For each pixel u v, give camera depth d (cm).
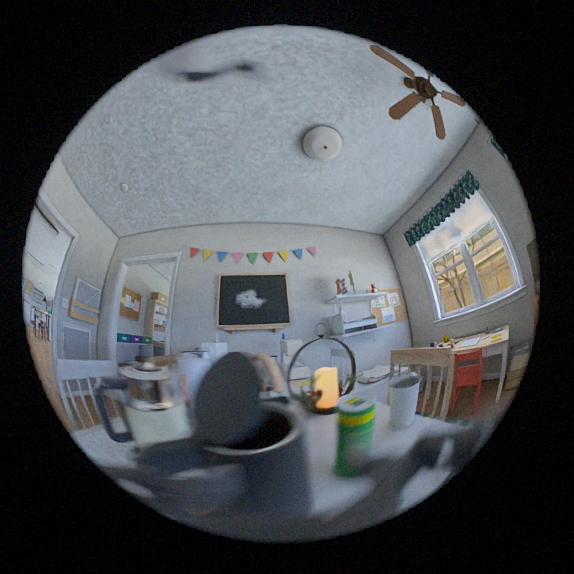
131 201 114.3
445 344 99.5
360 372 148.9
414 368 155.5
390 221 199.5
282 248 191.2
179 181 117.4
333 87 44.2
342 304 176.1
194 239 178.8
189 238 178.4
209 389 12.3
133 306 204.5
